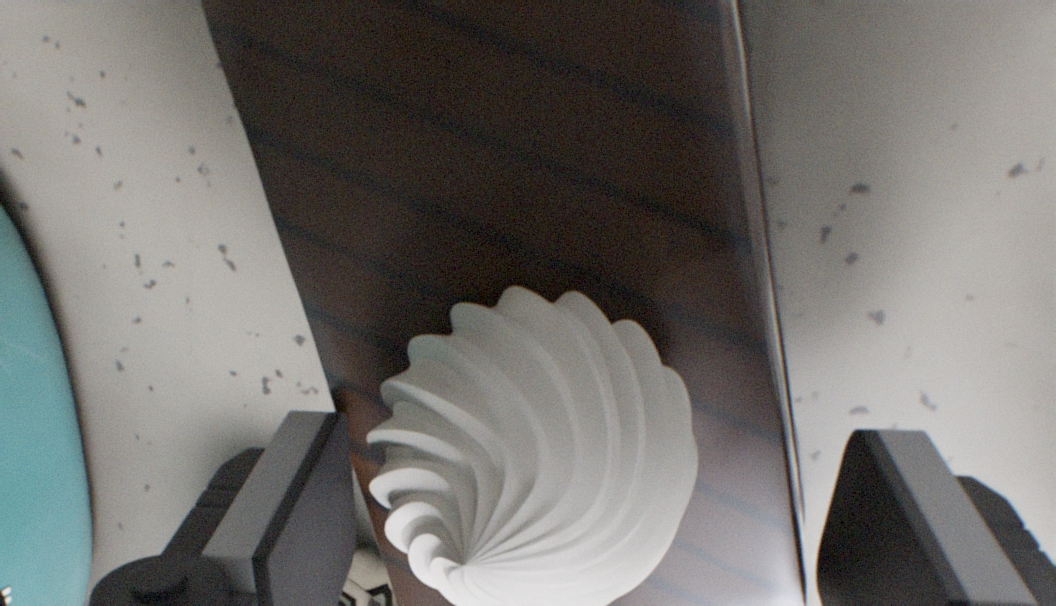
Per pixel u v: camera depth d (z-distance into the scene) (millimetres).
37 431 171
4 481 165
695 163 97
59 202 168
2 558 168
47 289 177
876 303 134
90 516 191
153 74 153
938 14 118
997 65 119
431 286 111
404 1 99
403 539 111
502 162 103
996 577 85
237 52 107
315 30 103
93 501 196
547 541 95
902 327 134
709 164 96
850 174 128
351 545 129
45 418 172
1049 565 93
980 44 118
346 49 103
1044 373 131
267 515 98
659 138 97
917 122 123
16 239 166
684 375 106
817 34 123
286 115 108
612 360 96
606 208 101
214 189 158
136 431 184
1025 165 122
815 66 124
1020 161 122
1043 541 140
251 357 169
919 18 119
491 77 99
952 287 130
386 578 173
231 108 151
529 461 95
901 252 130
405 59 101
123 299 172
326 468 112
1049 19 115
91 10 152
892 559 96
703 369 105
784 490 108
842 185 129
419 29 100
